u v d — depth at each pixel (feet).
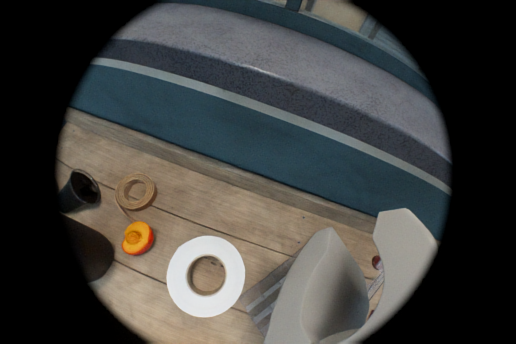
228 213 1.467
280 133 0.958
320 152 0.990
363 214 1.408
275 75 0.593
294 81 0.594
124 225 1.273
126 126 1.408
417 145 0.620
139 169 1.496
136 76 0.886
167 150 1.383
